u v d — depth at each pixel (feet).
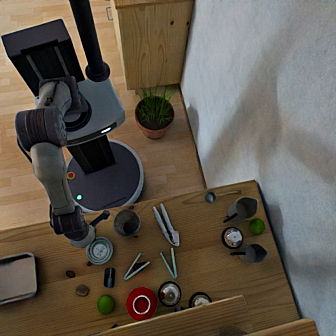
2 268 3.304
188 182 6.892
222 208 3.725
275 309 3.374
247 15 3.383
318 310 3.044
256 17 3.193
